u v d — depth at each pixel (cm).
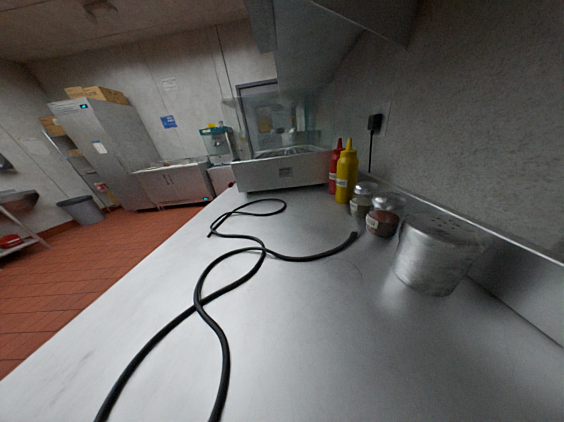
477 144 20.1
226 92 261.6
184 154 315.1
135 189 272.5
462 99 21.3
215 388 13.9
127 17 190.6
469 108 20.6
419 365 13.6
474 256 14.8
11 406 14.5
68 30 197.4
